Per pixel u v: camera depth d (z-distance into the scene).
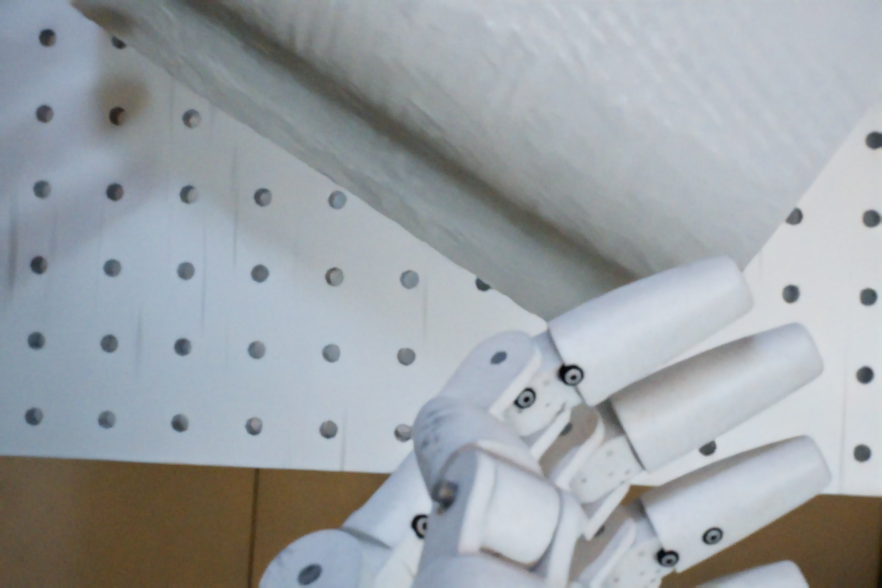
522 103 0.444
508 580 0.195
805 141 0.415
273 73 0.565
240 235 0.610
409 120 0.484
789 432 0.597
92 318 0.614
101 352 0.614
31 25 0.615
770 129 0.417
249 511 1.400
